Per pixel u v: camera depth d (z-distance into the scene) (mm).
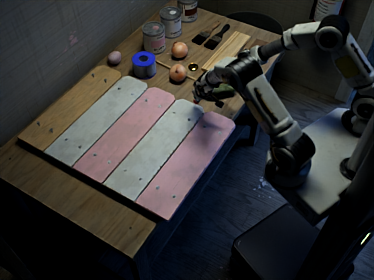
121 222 1383
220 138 1576
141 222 1382
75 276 2069
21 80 1550
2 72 1455
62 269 2093
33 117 1691
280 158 1148
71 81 1812
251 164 2521
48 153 1530
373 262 2113
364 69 1218
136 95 1731
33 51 1543
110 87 1768
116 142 1564
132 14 2014
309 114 2794
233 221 2268
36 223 2021
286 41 1276
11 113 1574
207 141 1566
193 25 2116
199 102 1752
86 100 1712
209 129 1606
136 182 1445
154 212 1368
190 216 2288
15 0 1379
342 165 1265
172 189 1426
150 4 2120
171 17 1961
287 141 1119
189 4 2046
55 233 1960
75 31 1703
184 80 1843
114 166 1491
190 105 1692
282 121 1123
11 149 1588
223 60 1223
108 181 1448
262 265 1850
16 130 1635
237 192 2390
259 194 2381
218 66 1205
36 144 1559
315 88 2935
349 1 2370
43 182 1488
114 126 1617
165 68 1897
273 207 2325
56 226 1984
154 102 1703
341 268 1562
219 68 1198
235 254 1965
